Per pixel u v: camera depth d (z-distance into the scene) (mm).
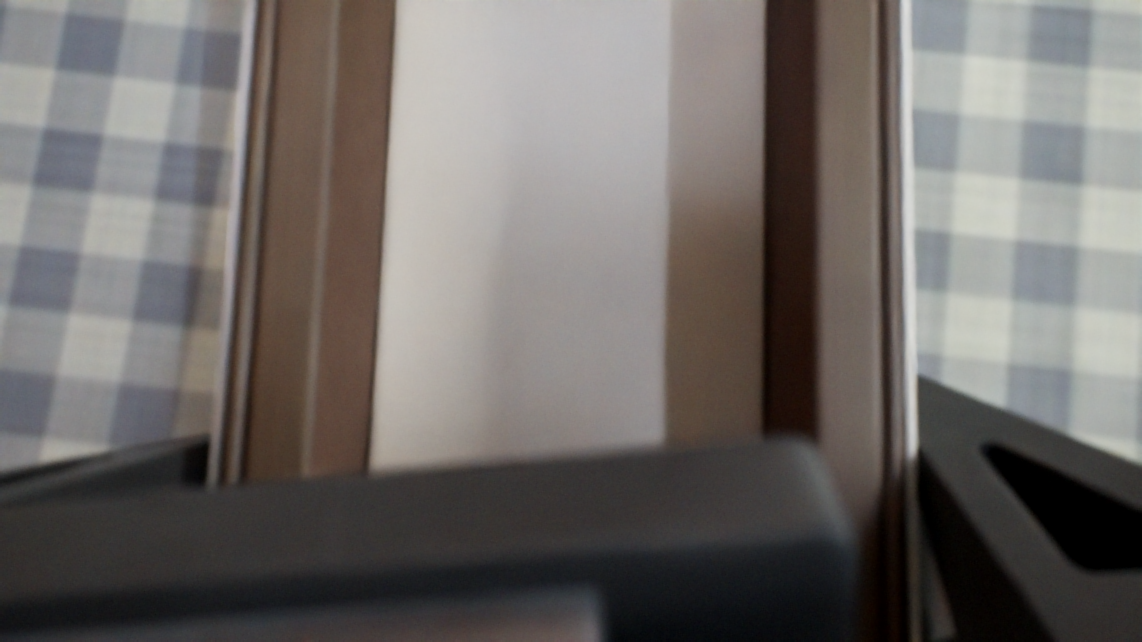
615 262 100
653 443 98
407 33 104
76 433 110
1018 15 116
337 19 83
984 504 70
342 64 84
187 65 116
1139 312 111
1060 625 57
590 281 100
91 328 112
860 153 80
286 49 82
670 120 103
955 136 114
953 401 85
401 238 101
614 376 99
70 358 112
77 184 115
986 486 72
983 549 66
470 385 99
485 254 101
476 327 100
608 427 98
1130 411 109
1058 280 111
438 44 104
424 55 104
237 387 78
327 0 83
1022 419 80
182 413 111
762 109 103
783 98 94
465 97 103
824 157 80
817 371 78
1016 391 110
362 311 94
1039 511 76
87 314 112
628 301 100
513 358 99
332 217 82
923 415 83
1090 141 113
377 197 99
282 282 79
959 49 115
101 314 112
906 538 76
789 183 90
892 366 78
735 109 103
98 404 111
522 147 102
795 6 90
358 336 93
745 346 99
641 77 103
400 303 100
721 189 101
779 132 95
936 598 77
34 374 111
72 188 114
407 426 98
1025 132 114
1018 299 111
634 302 100
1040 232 112
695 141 102
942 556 75
